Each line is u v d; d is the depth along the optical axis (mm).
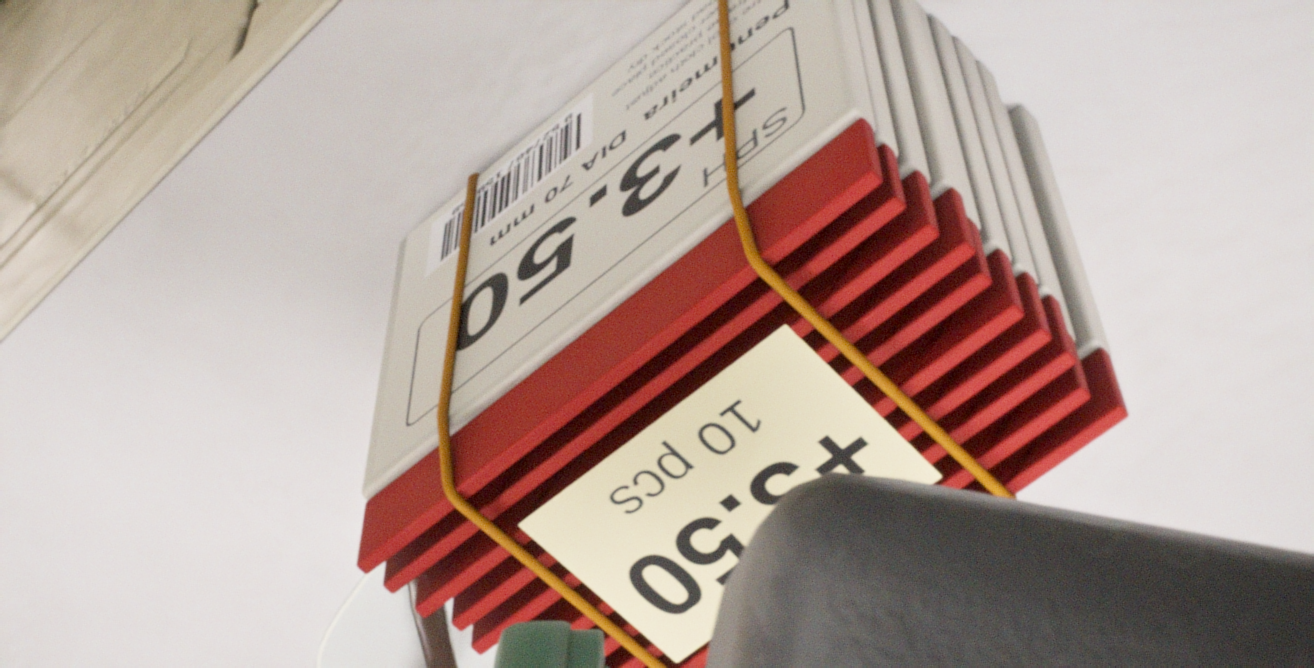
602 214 334
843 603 75
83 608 428
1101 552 76
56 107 667
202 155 381
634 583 319
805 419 306
